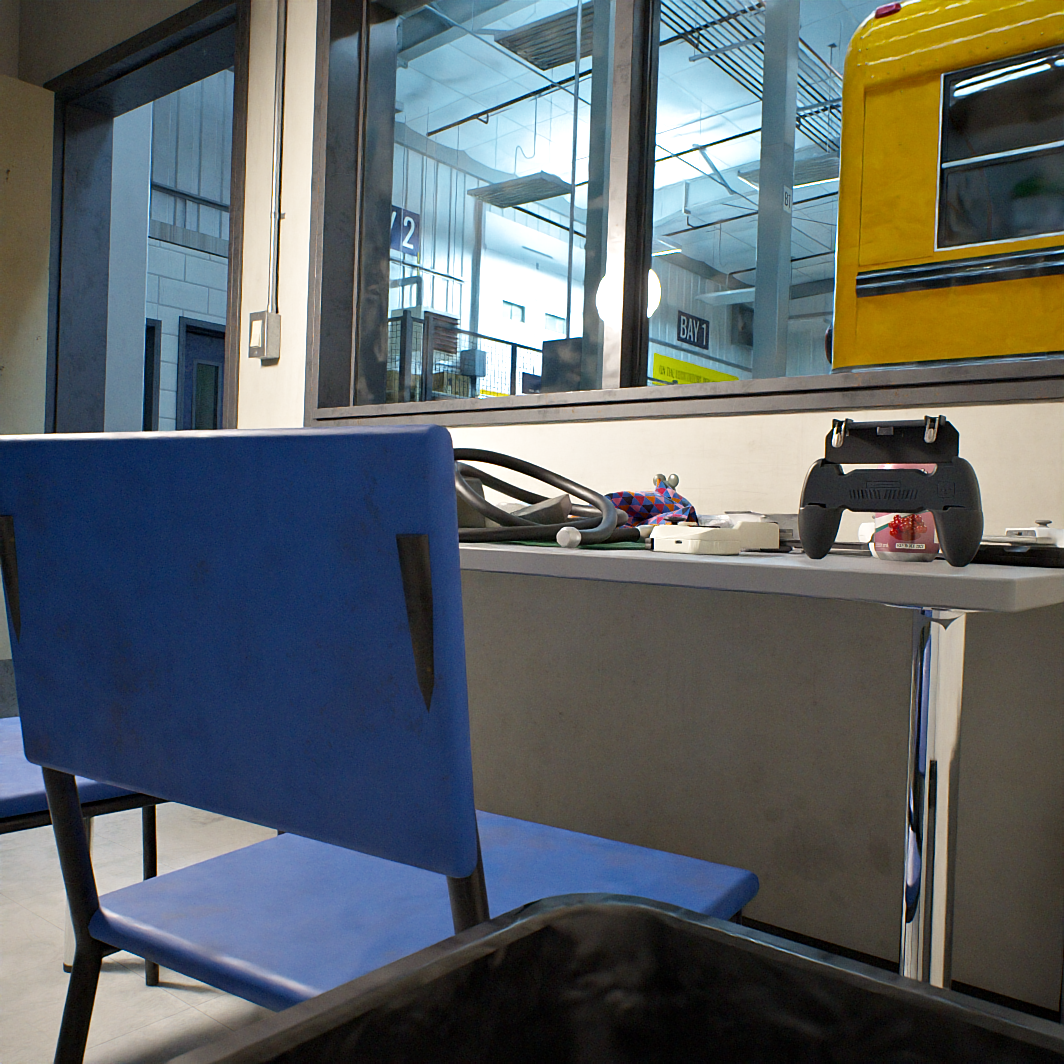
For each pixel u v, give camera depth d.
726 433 1.748
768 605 1.694
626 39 1.952
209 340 7.698
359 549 0.520
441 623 0.500
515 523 1.191
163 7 2.915
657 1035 0.365
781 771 1.675
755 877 0.890
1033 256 3.480
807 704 1.648
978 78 4.899
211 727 0.605
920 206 3.744
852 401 1.595
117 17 3.079
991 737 1.469
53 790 0.728
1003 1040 0.293
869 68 3.876
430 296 14.159
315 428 0.533
